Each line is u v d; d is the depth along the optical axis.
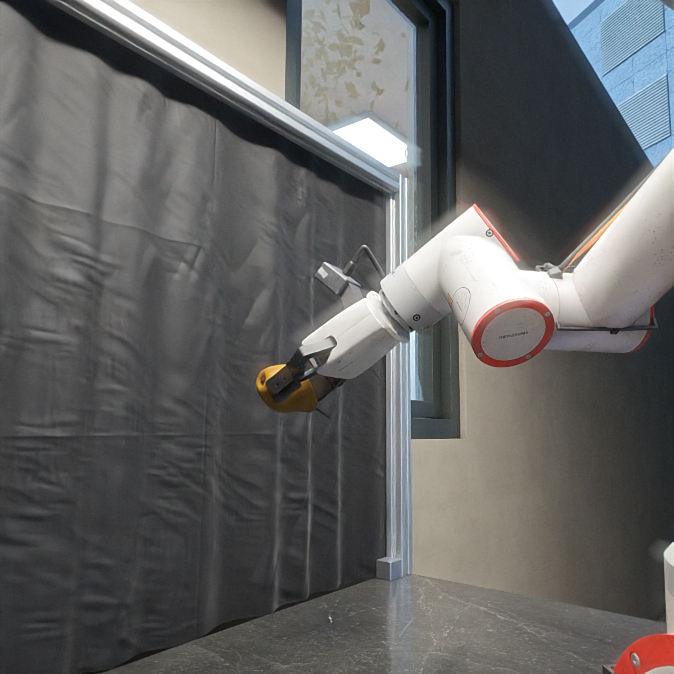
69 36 0.804
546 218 2.477
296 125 1.075
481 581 1.743
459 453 1.704
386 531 1.263
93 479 0.781
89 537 0.772
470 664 0.786
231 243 1.006
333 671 0.758
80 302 0.776
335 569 1.137
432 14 1.909
